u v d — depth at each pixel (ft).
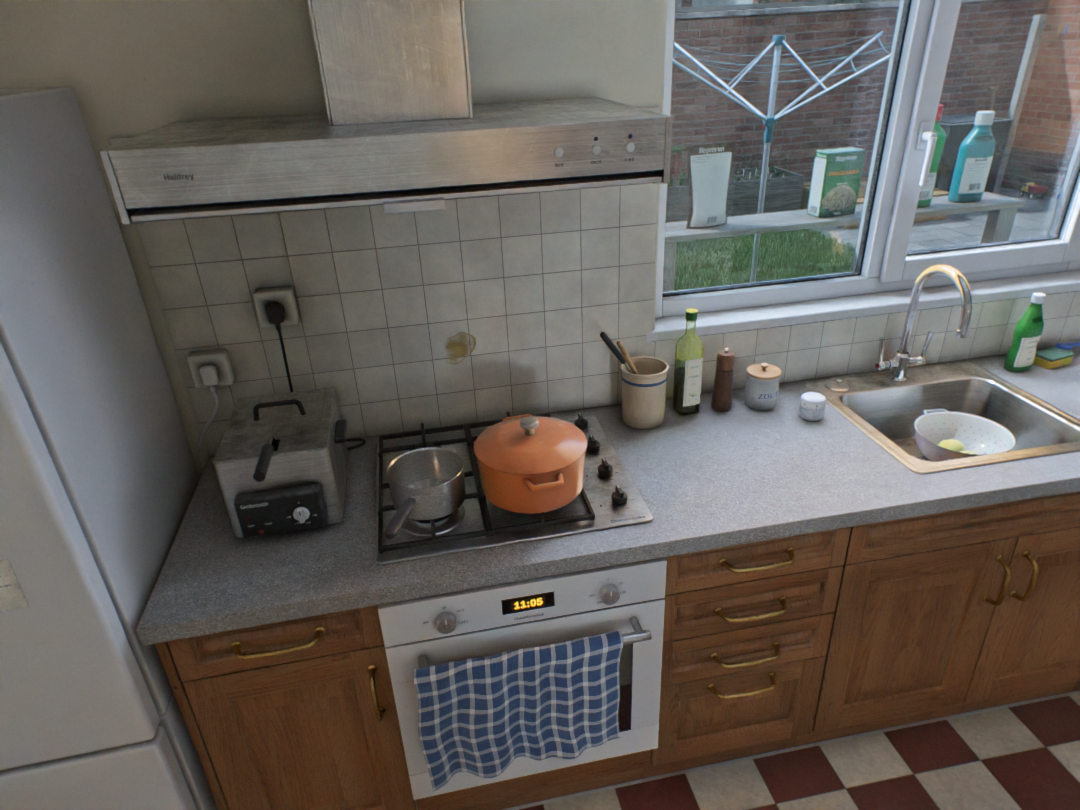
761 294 6.722
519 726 5.048
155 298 5.407
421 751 5.241
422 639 4.760
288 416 5.206
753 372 6.306
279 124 4.399
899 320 6.794
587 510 5.121
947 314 6.871
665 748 6.007
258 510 4.772
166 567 4.787
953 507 5.190
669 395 6.668
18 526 3.715
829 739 6.762
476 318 5.949
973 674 6.375
